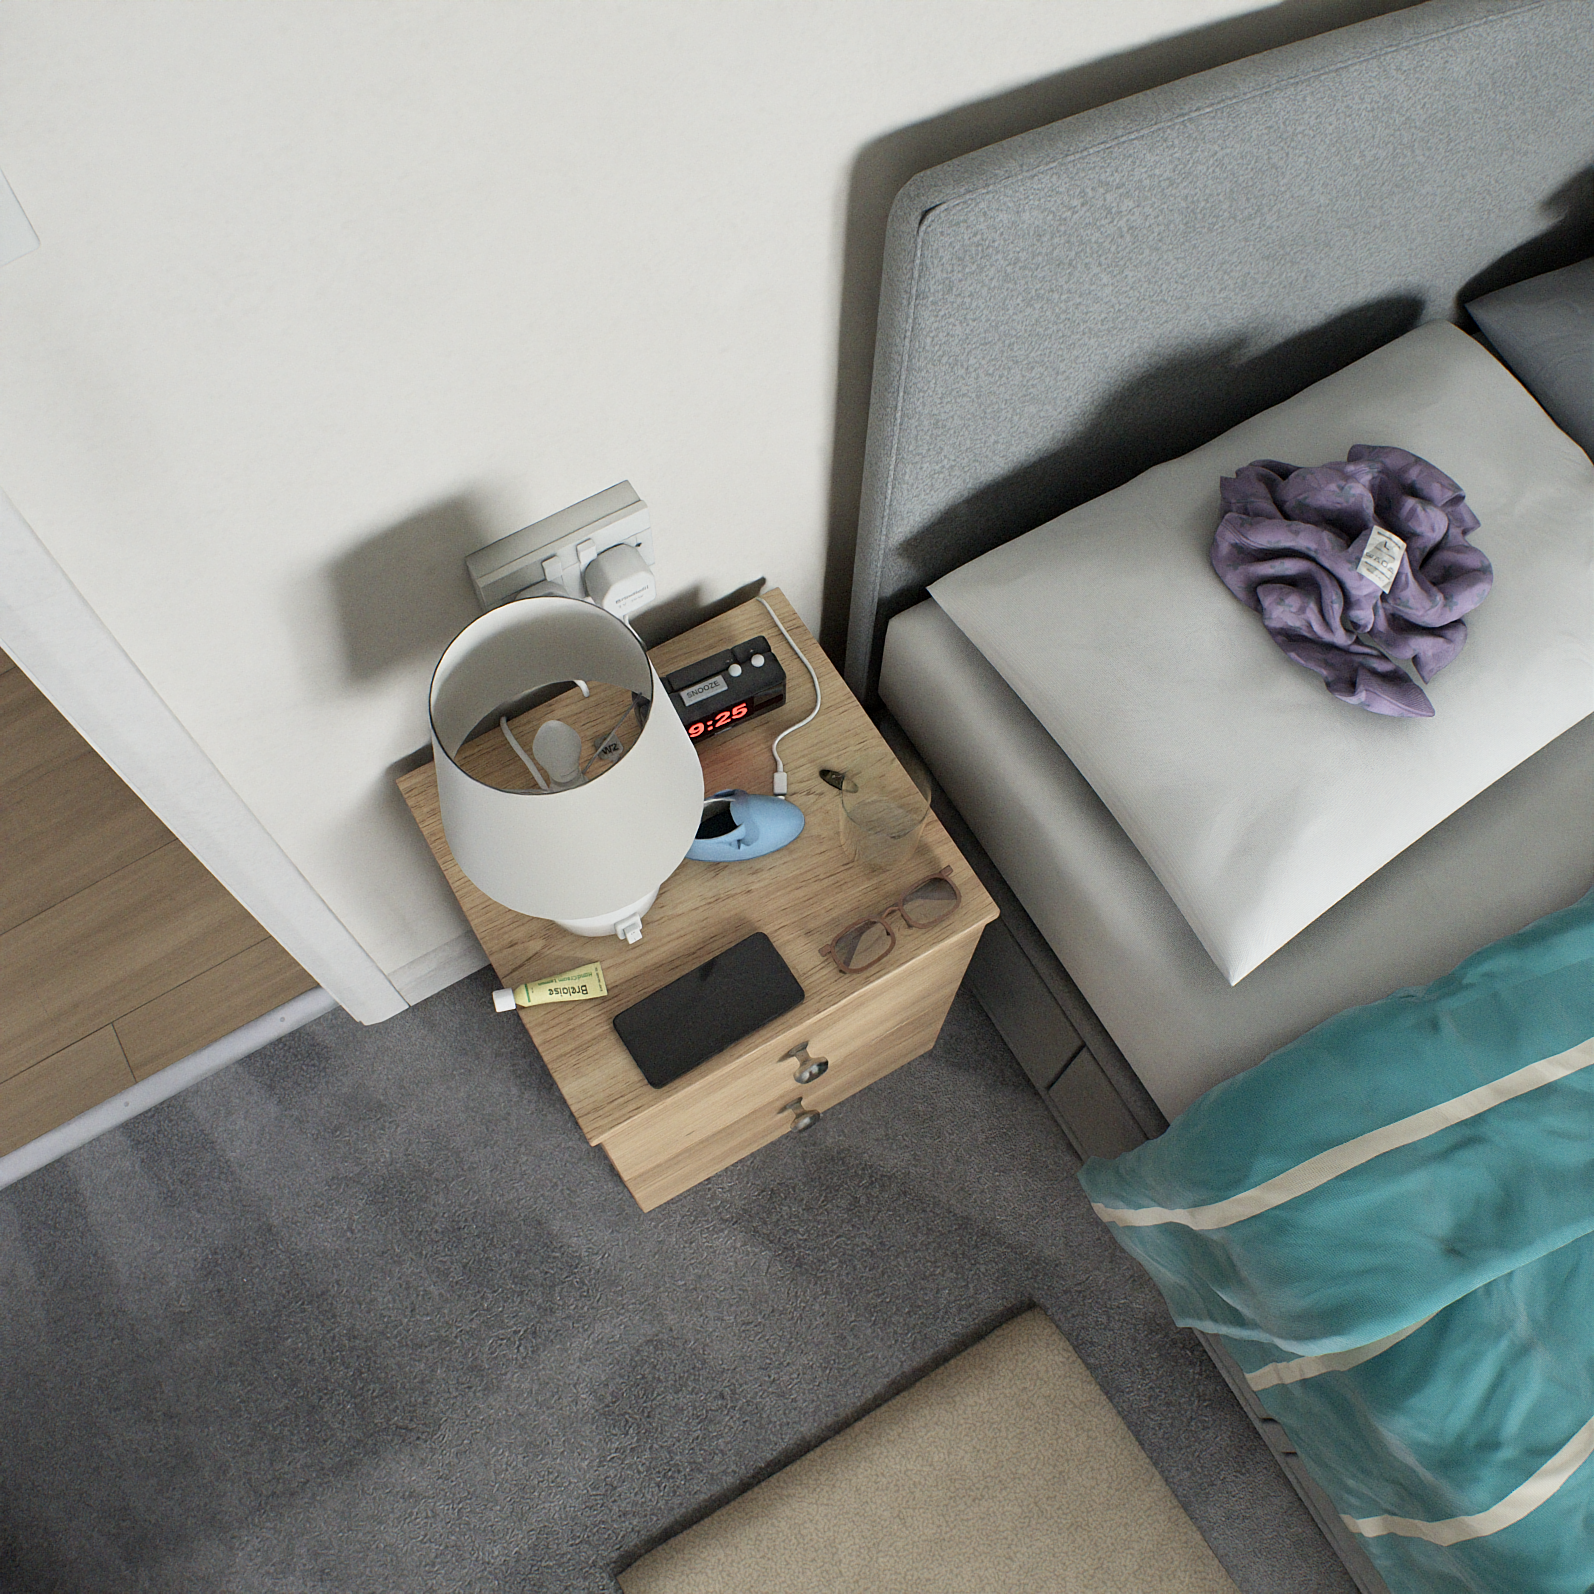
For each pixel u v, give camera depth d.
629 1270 1.663
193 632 0.996
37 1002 1.765
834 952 1.221
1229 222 1.068
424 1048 1.756
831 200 0.970
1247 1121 1.110
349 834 1.366
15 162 0.618
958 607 1.234
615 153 0.832
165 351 0.774
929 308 0.995
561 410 1.015
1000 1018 1.680
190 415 0.826
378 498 0.988
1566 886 1.237
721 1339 1.636
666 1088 1.189
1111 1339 1.641
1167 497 1.199
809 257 1.012
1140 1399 1.616
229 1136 1.709
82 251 0.685
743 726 1.312
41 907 1.813
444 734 1.038
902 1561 1.537
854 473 1.304
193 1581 1.513
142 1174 1.688
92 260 0.693
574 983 1.214
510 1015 1.774
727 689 1.256
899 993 1.331
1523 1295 1.073
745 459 1.193
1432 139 1.110
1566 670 1.168
